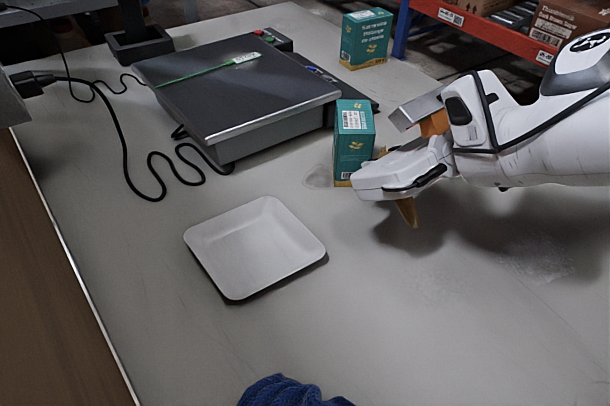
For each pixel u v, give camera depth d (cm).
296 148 72.8
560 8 172.5
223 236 58.8
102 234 58.7
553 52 182.0
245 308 51.3
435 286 54.0
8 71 88.8
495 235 60.1
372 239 59.1
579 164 33.5
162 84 68.1
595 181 34.3
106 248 57.1
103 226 59.8
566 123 33.7
